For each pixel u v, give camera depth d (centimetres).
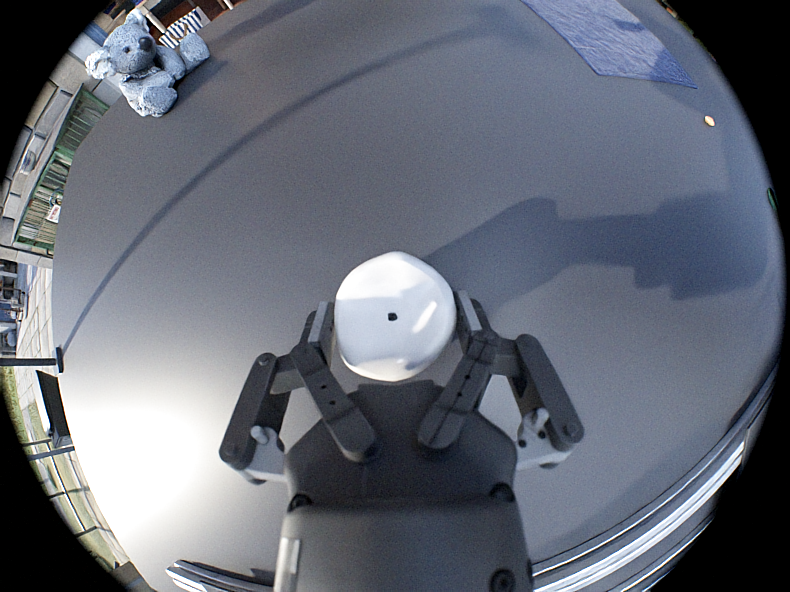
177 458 24.1
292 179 25.4
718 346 16.3
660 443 16.7
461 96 24.0
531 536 17.8
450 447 7.9
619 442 17.8
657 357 18.2
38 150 56.7
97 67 17.0
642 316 19.0
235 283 25.0
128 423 26.0
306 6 30.5
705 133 18.4
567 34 22.9
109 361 27.7
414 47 25.7
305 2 30.9
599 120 21.5
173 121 30.9
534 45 23.6
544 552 17.1
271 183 25.7
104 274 29.7
